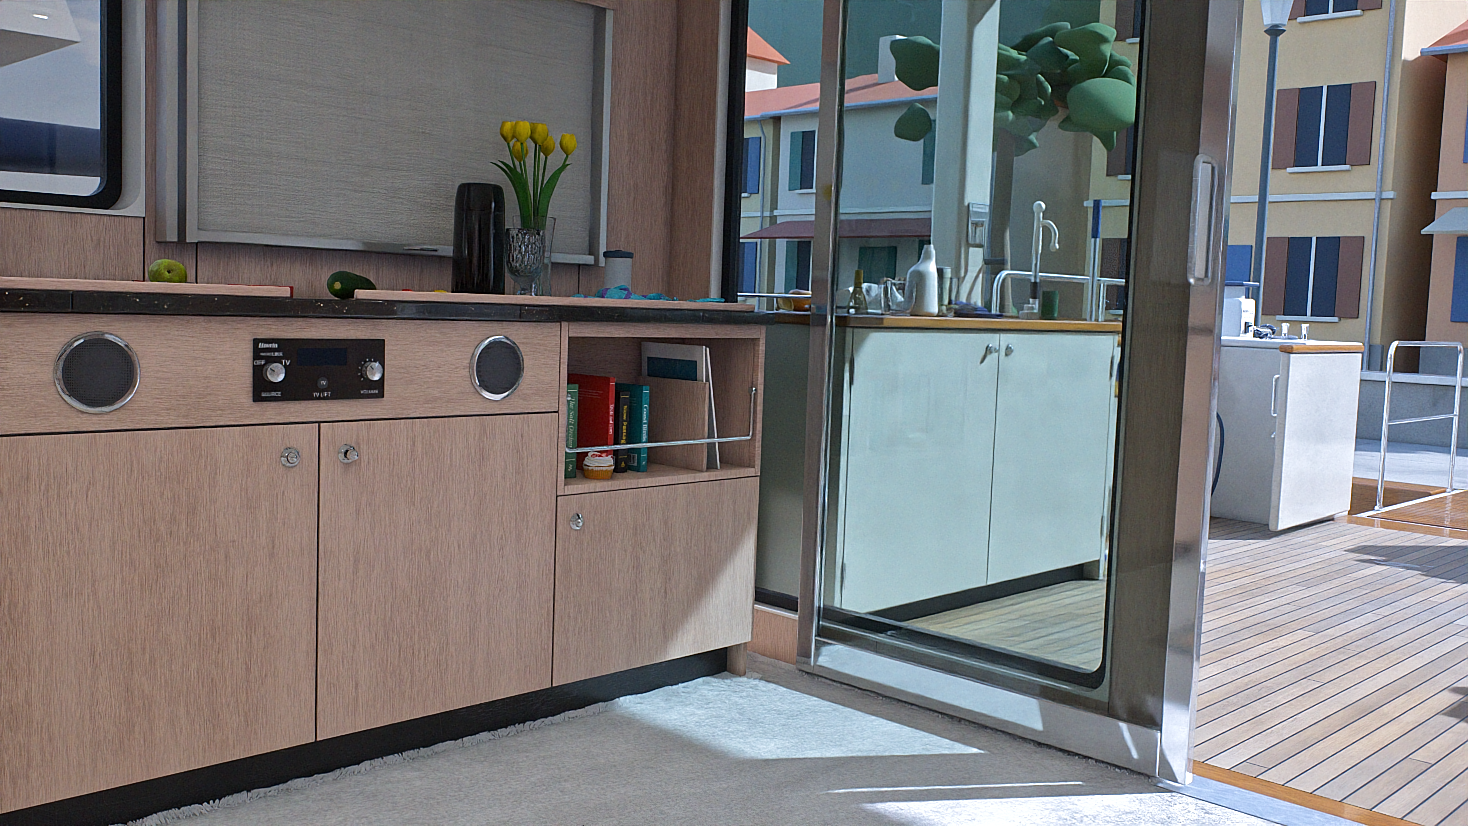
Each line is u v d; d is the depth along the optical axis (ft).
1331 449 18.535
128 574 6.583
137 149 8.061
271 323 7.012
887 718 9.158
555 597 8.558
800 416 11.150
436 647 7.931
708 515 9.510
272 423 7.132
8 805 6.269
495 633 8.237
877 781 7.935
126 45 8.133
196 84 8.077
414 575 7.778
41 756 6.358
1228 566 15.281
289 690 7.263
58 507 6.319
